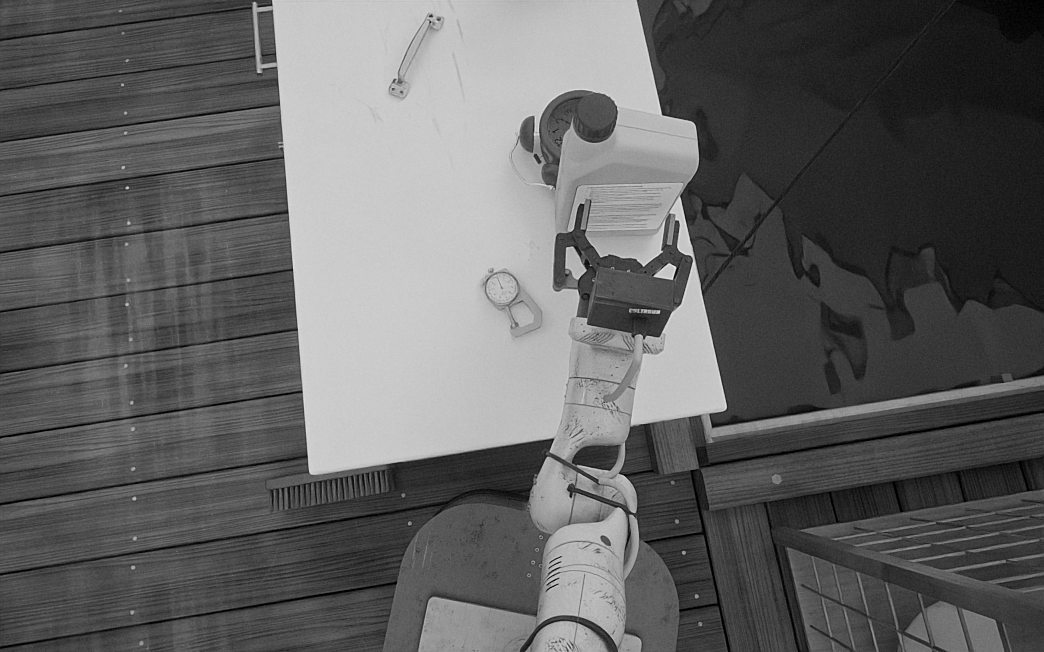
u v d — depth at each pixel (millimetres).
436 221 819
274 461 1373
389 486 1264
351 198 825
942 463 1273
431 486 1326
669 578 1009
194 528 1305
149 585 1281
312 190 827
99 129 1513
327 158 837
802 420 1390
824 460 1274
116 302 1410
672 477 1333
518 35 879
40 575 1284
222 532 1304
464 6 889
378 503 1318
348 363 778
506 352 782
